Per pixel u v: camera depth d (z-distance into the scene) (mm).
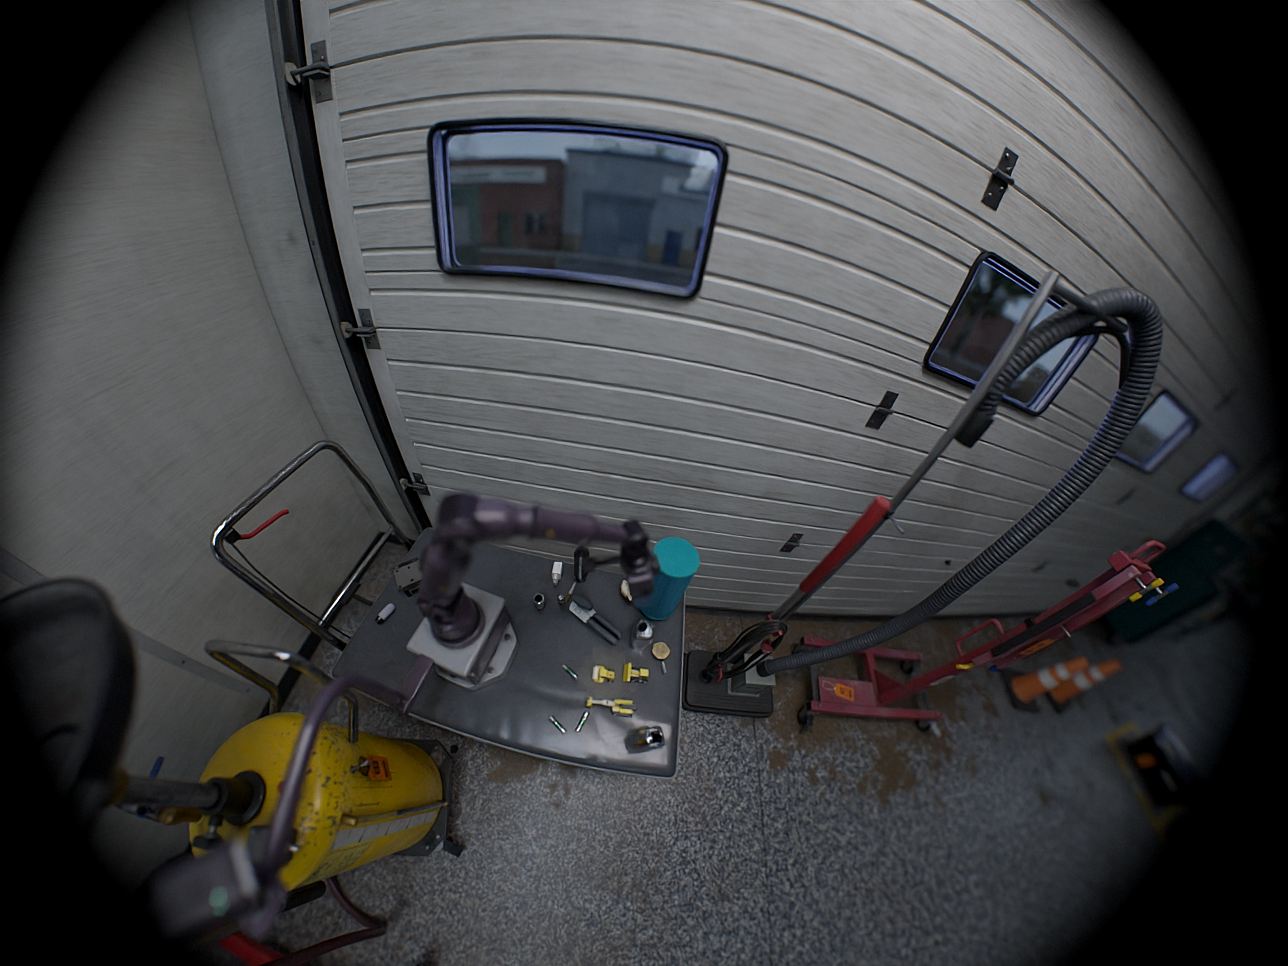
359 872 538
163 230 351
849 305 593
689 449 895
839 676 1287
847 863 700
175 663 473
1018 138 299
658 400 803
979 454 787
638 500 1052
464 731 625
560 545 1256
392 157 452
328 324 747
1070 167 292
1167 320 372
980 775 869
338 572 1176
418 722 944
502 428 900
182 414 507
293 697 859
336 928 404
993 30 204
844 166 424
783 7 272
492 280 630
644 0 288
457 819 739
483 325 701
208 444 591
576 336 709
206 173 390
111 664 114
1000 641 655
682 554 796
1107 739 843
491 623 687
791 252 545
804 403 765
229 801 230
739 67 346
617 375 768
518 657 786
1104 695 1050
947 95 298
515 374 787
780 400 768
